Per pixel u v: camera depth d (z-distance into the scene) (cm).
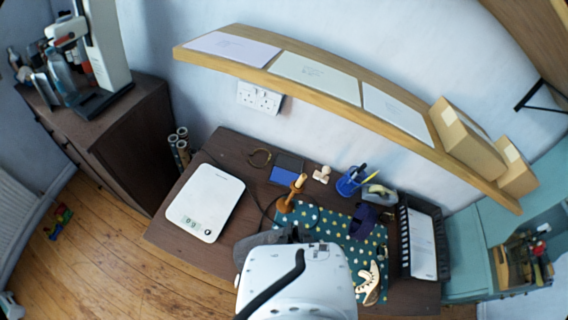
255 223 53.0
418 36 33.0
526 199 36.9
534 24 10.3
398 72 41.4
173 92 67.9
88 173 80.6
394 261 54.9
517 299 69.0
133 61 59.5
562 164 23.7
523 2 8.9
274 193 60.8
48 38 20.0
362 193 69.5
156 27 46.7
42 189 68.7
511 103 31.6
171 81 63.7
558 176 24.8
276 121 66.0
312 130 64.6
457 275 55.5
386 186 75.3
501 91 31.3
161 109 66.5
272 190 61.3
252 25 42.6
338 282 12.0
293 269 7.8
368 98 31.0
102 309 59.0
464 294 47.0
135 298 72.4
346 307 9.6
